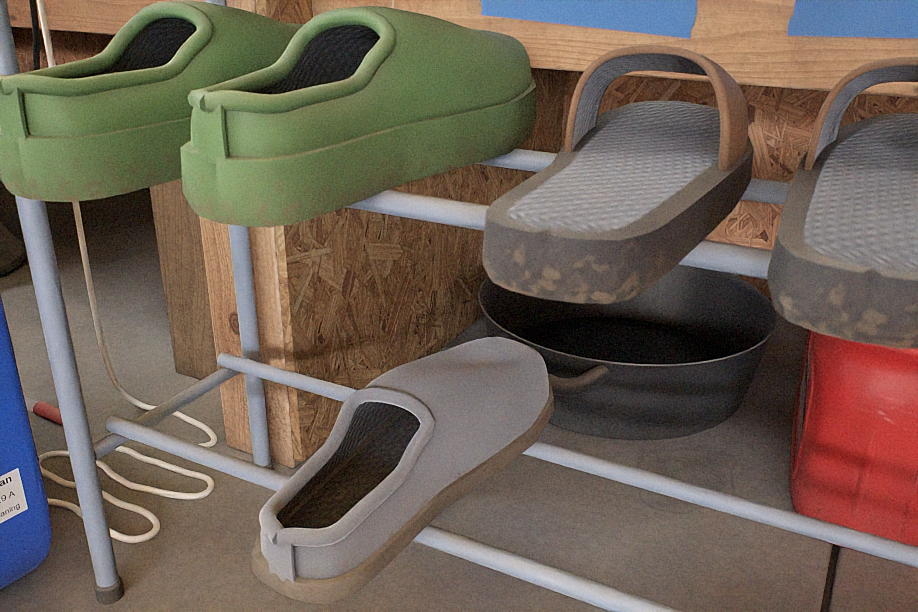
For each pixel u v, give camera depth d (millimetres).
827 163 413
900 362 668
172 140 463
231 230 731
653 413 874
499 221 319
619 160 417
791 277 296
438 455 536
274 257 761
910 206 346
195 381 1019
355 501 532
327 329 836
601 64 410
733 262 377
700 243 385
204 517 781
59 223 1572
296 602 682
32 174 423
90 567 718
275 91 466
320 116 405
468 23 656
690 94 1194
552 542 752
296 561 465
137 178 449
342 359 871
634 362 1039
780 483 835
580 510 794
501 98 524
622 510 794
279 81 456
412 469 520
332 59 511
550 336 1106
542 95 1206
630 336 1107
